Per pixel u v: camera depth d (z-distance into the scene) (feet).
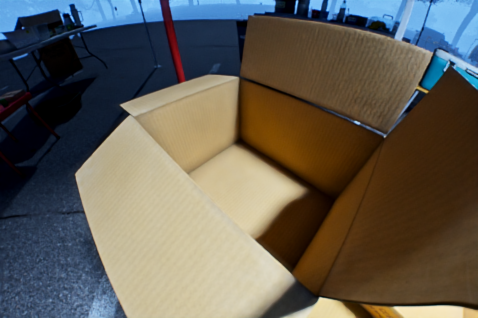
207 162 1.604
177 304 0.396
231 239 0.441
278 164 1.609
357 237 0.397
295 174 1.520
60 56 7.715
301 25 0.894
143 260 0.477
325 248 0.593
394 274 0.212
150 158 0.665
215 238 0.454
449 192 0.210
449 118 0.323
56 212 2.409
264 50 1.114
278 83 1.139
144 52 11.030
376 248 0.299
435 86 0.525
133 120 0.831
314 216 1.227
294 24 0.917
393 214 0.326
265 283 0.373
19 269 1.665
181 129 1.190
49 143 3.716
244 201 1.311
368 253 0.310
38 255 1.868
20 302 1.414
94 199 0.654
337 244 0.486
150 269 0.459
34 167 3.098
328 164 1.191
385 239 0.294
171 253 0.466
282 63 1.065
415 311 0.729
